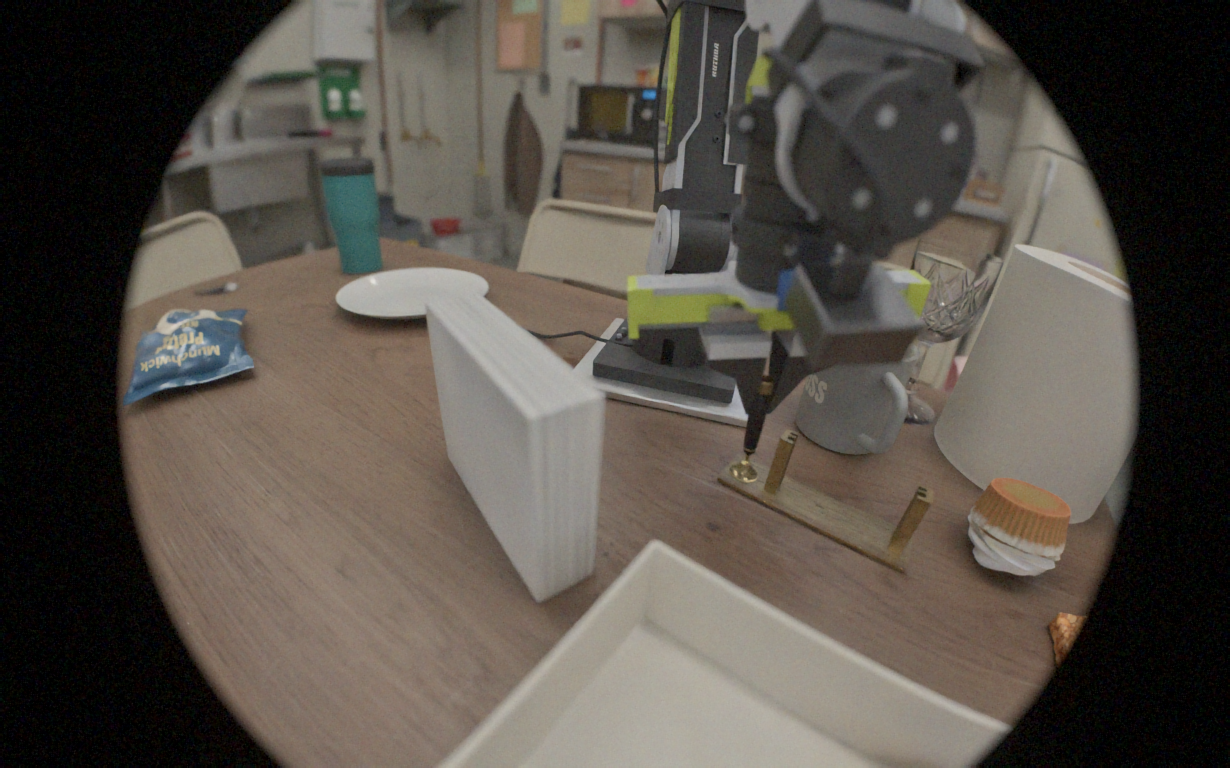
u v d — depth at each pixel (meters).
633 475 0.336
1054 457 0.301
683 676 0.208
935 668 0.216
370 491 0.297
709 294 0.259
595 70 2.605
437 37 2.956
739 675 0.208
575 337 0.545
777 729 0.187
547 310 0.614
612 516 0.299
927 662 0.219
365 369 0.437
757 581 0.263
